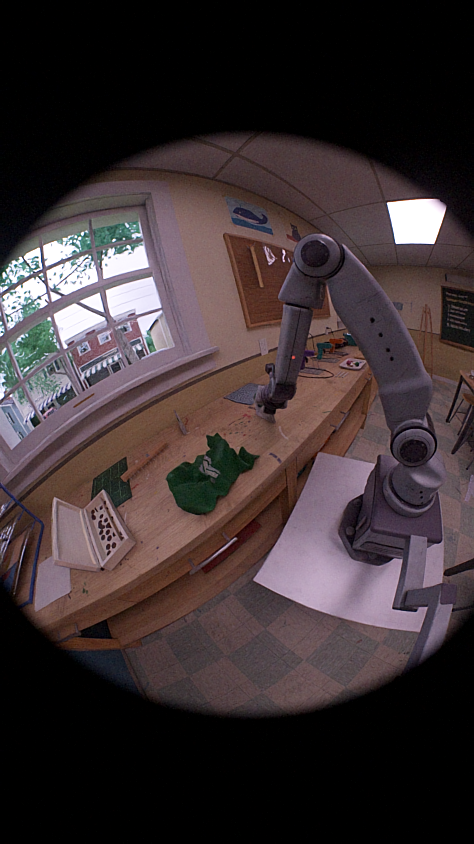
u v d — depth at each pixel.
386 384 0.167
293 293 0.184
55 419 0.424
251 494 0.393
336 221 0.757
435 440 0.135
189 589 0.593
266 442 0.531
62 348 0.374
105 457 0.607
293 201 0.547
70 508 0.305
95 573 0.202
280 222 0.717
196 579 0.646
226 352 0.899
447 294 1.015
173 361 0.720
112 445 0.622
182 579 0.645
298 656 0.278
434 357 1.926
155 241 0.414
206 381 0.877
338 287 0.140
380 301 0.118
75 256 0.229
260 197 0.507
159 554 0.272
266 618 0.518
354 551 0.285
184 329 0.692
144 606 0.468
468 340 1.090
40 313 0.231
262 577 0.324
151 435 0.753
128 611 0.414
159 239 0.403
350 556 0.303
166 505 0.392
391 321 0.122
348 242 1.174
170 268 0.507
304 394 0.752
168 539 0.305
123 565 0.239
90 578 0.186
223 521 0.353
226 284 0.734
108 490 0.466
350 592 0.225
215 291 0.715
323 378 0.871
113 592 0.176
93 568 0.180
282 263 0.880
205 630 0.466
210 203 0.401
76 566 0.147
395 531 0.179
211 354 0.826
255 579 0.322
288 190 0.417
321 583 0.272
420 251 0.709
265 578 0.320
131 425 0.669
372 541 0.225
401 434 0.172
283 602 0.588
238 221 0.559
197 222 0.447
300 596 0.258
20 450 0.289
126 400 0.611
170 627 0.459
